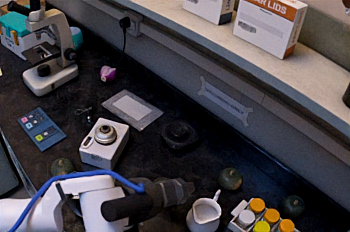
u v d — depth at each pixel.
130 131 0.997
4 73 1.158
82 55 1.315
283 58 0.591
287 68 0.567
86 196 0.452
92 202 0.449
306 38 0.656
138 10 0.732
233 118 0.957
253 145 0.918
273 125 0.850
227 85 0.914
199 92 1.016
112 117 1.037
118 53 1.245
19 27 1.163
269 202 0.844
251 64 0.564
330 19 0.587
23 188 1.675
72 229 0.703
